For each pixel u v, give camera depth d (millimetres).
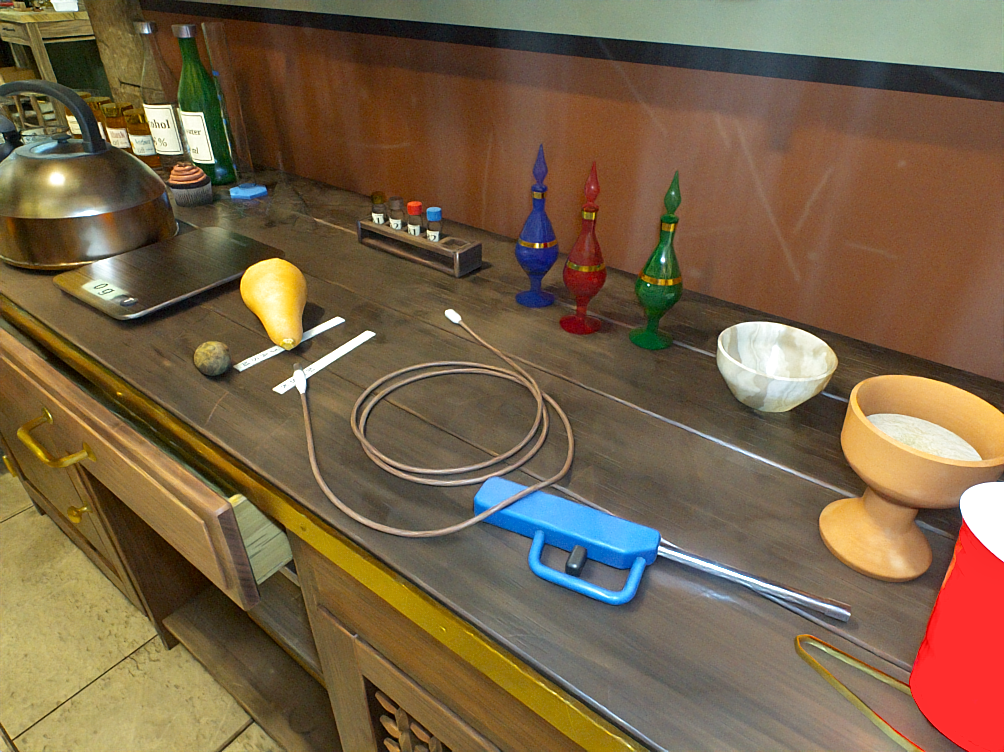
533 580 415
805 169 643
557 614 394
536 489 454
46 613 1379
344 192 1075
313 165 1124
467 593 406
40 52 3944
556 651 373
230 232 870
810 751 327
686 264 769
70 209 762
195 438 539
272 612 924
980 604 296
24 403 775
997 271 582
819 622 393
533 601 402
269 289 653
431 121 915
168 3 1175
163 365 625
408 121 942
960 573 309
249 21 1060
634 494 482
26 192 753
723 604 401
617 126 745
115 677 1259
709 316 719
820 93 606
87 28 4103
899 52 557
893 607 401
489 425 551
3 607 1390
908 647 378
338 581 533
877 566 415
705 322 708
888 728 332
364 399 580
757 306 737
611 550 415
